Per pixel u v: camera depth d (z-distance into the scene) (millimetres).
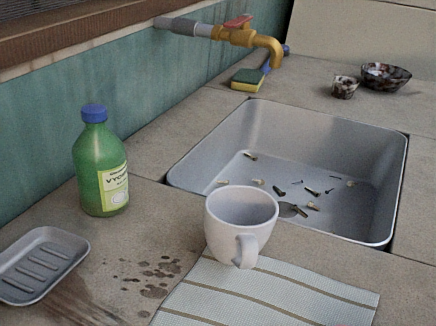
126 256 514
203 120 840
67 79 555
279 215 845
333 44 1330
